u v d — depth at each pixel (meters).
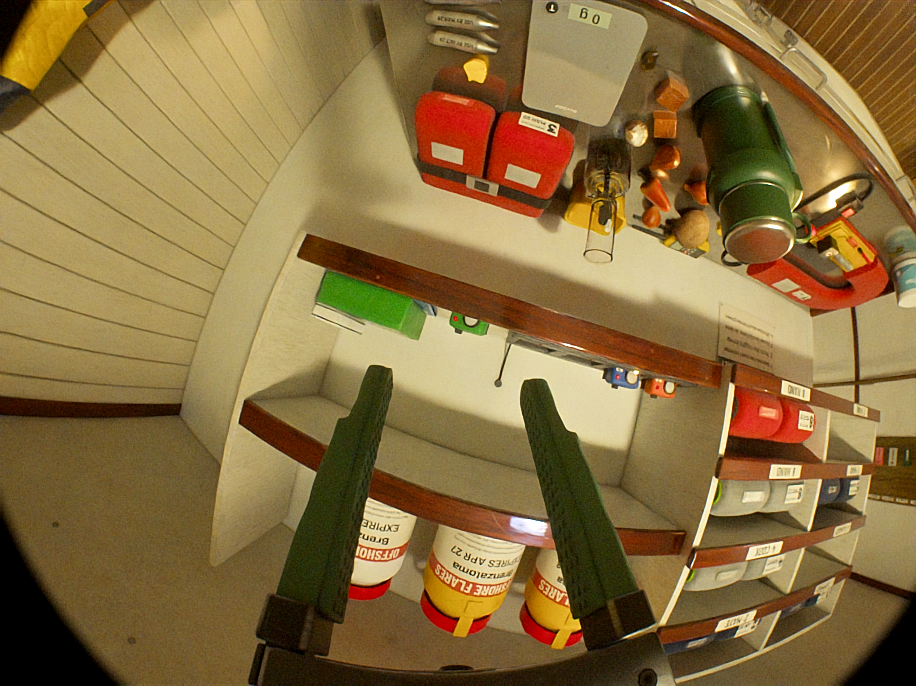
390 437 0.495
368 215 0.704
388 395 0.120
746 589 0.272
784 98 0.247
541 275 0.674
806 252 0.471
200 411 0.532
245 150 0.597
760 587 0.263
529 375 0.608
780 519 0.329
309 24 0.596
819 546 0.307
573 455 0.091
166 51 0.267
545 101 0.453
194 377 0.556
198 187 0.490
